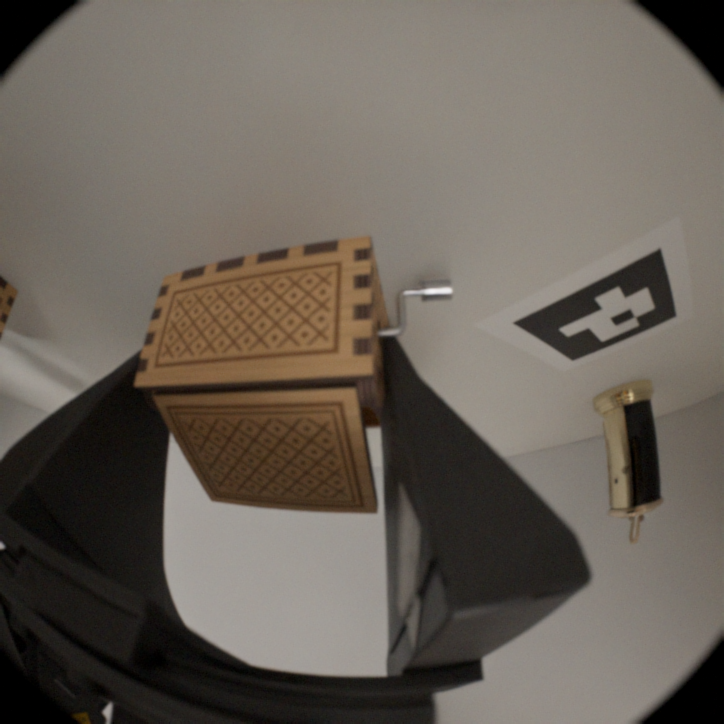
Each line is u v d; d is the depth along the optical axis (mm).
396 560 62
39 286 82
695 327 105
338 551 556
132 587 62
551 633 369
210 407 76
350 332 69
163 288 87
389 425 73
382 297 98
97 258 76
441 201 67
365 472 80
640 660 183
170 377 74
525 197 62
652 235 62
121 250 75
